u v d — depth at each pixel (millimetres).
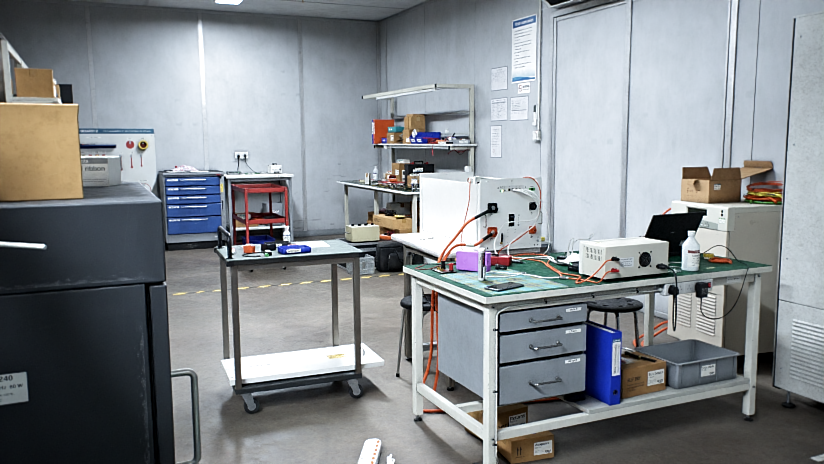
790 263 3575
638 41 5558
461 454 3152
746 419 3511
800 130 3483
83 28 8908
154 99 9318
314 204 10320
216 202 9625
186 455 3169
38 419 1115
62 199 1175
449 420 3531
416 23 9230
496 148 7587
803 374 3547
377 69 10464
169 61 9338
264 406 3739
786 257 3593
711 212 4231
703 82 4999
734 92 4767
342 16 9973
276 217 8090
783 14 4407
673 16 5217
